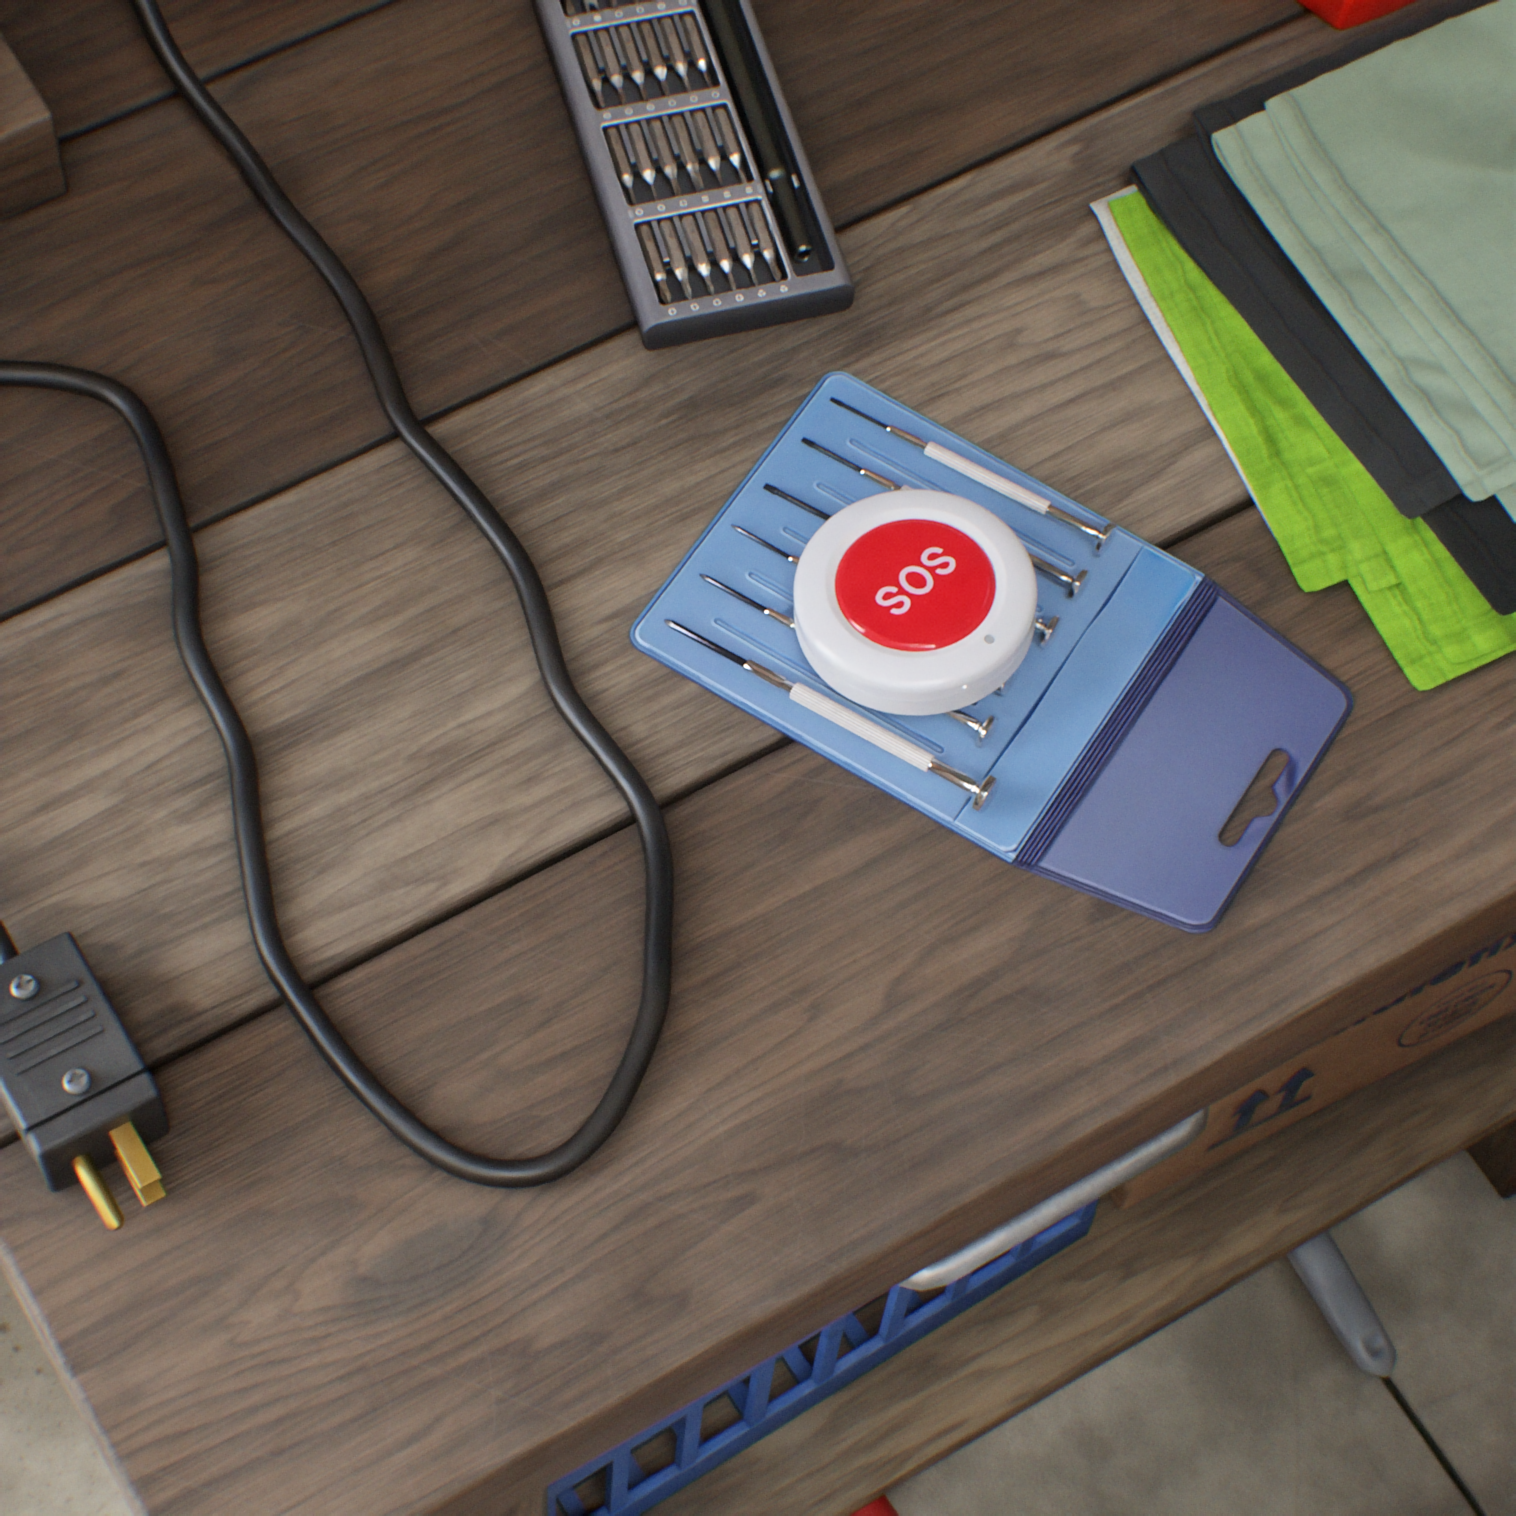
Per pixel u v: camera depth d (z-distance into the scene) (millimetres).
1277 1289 1771
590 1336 847
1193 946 907
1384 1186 1587
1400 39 1039
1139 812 923
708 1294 854
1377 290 993
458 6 1041
